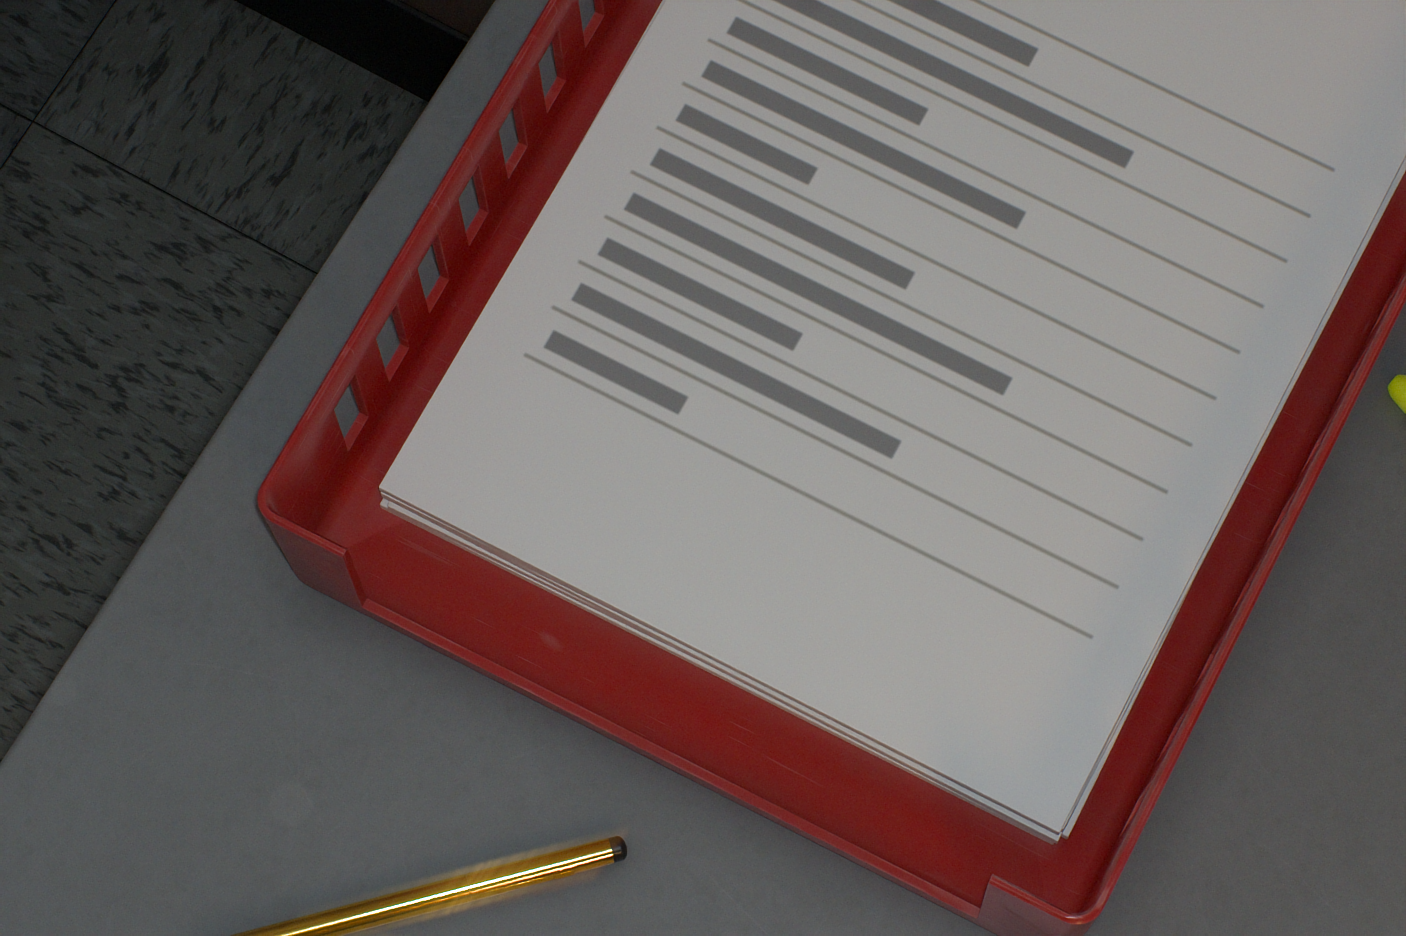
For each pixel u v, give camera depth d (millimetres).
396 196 1158
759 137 1141
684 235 1131
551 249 1129
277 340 1143
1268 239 1132
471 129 1165
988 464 1108
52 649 1871
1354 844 1095
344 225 1945
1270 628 1116
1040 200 1136
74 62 1973
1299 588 1120
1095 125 1144
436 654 1111
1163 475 1108
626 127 1142
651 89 1146
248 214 1946
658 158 1139
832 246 1130
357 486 1123
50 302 1930
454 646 1099
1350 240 1132
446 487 1105
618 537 1100
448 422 1111
